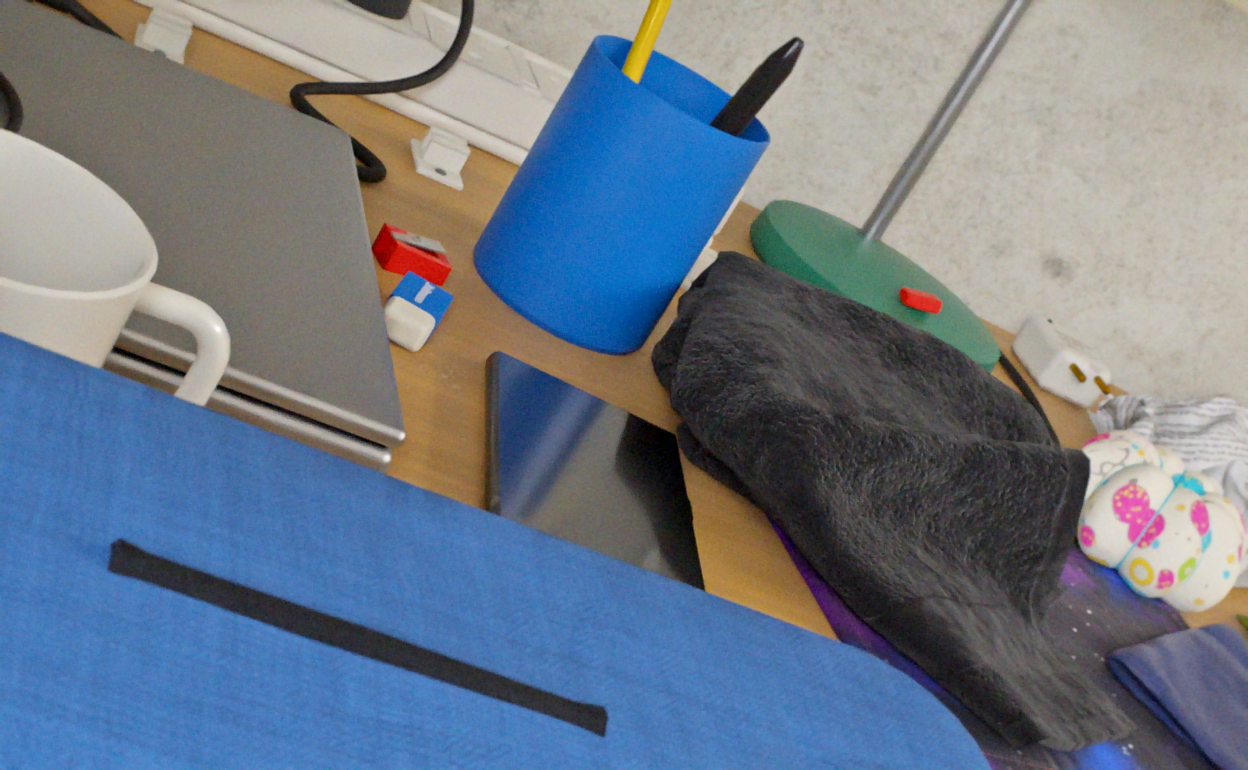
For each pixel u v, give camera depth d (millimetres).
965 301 1057
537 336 670
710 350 628
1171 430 888
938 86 976
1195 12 966
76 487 254
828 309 712
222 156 604
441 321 638
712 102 702
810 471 590
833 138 987
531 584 300
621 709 281
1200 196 1035
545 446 573
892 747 318
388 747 244
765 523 634
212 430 291
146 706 227
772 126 979
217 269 530
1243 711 694
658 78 703
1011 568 645
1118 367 1098
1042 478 629
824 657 333
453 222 726
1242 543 776
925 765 318
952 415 703
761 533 625
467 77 798
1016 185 1017
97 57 624
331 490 293
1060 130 1000
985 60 896
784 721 305
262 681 242
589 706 272
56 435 263
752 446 600
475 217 743
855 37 954
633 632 303
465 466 556
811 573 612
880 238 949
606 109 644
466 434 574
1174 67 984
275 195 598
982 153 1003
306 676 247
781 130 981
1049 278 1055
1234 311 1085
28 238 434
